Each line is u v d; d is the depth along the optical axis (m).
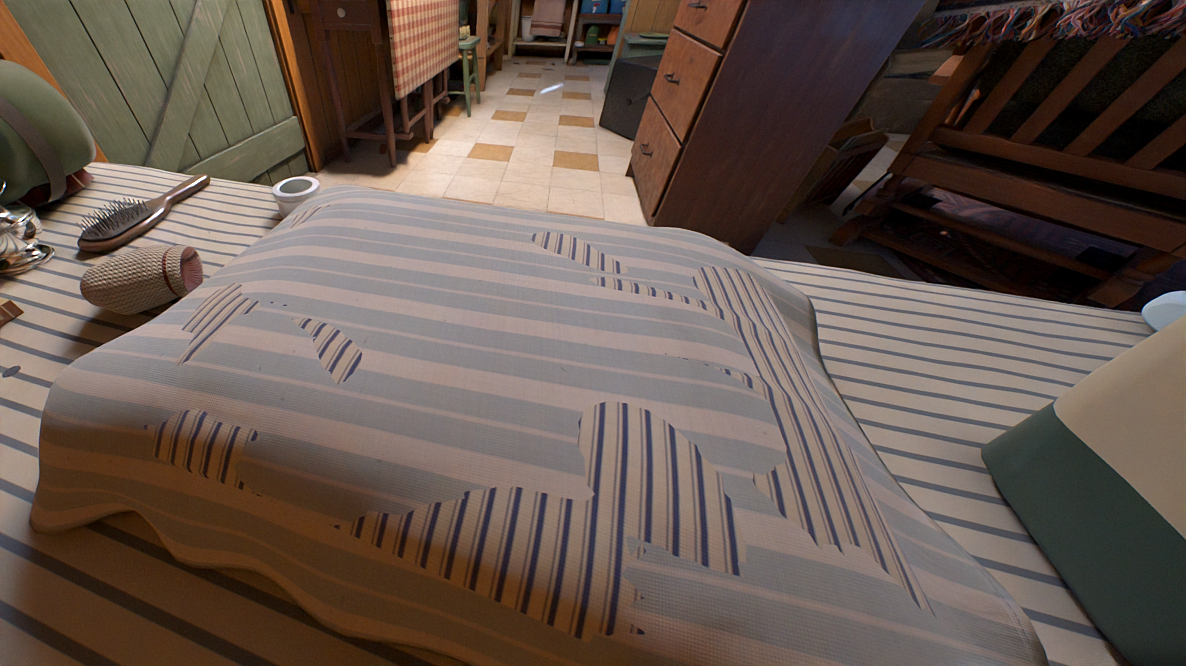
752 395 0.204
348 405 0.198
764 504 0.167
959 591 0.185
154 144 1.022
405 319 0.242
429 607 0.169
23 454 0.284
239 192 0.629
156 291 0.382
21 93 0.507
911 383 0.335
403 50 1.440
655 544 0.159
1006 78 0.870
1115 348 0.361
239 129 1.307
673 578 0.153
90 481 0.215
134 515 0.251
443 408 0.197
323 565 0.181
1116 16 0.633
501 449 0.183
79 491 0.219
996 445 0.262
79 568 0.228
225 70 1.212
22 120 0.492
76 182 0.629
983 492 0.262
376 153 1.944
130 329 0.384
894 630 0.145
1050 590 0.219
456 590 0.165
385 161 1.859
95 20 0.858
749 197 1.054
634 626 0.149
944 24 0.805
